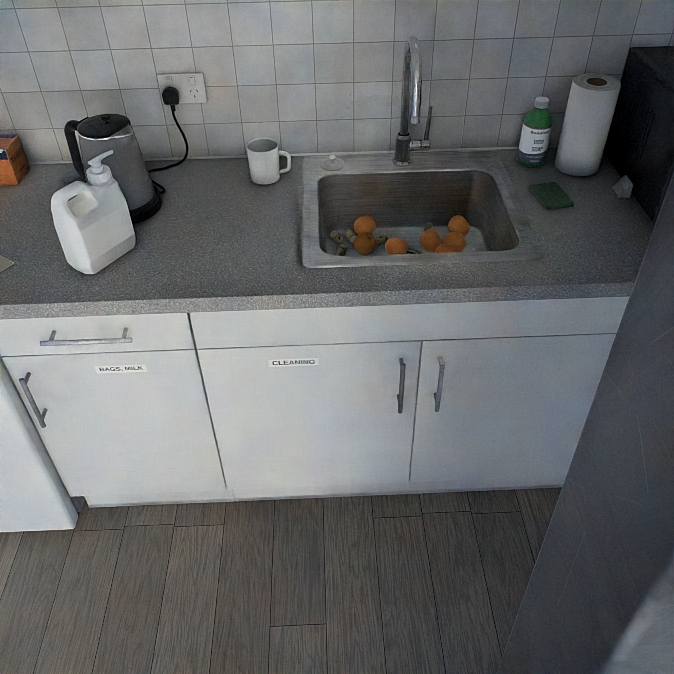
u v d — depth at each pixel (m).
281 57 1.691
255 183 1.761
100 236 1.443
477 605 1.838
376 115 1.804
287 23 1.637
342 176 1.796
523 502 2.076
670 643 0.157
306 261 1.497
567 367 1.660
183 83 1.715
